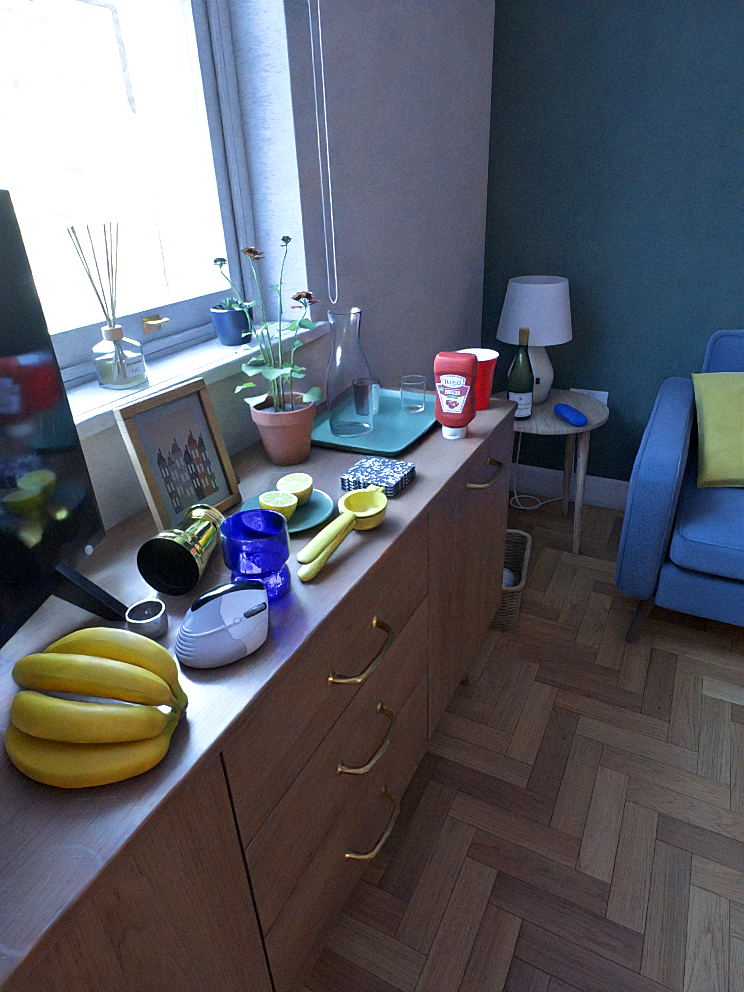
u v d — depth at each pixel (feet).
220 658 2.214
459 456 3.823
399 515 3.196
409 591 3.352
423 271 6.264
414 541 3.279
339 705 2.802
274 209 4.363
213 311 4.011
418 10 5.206
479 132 6.920
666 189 6.657
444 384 3.921
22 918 1.504
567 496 8.168
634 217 6.904
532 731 5.183
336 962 3.719
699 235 6.700
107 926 1.690
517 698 5.511
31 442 2.265
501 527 5.021
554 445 8.492
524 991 3.552
